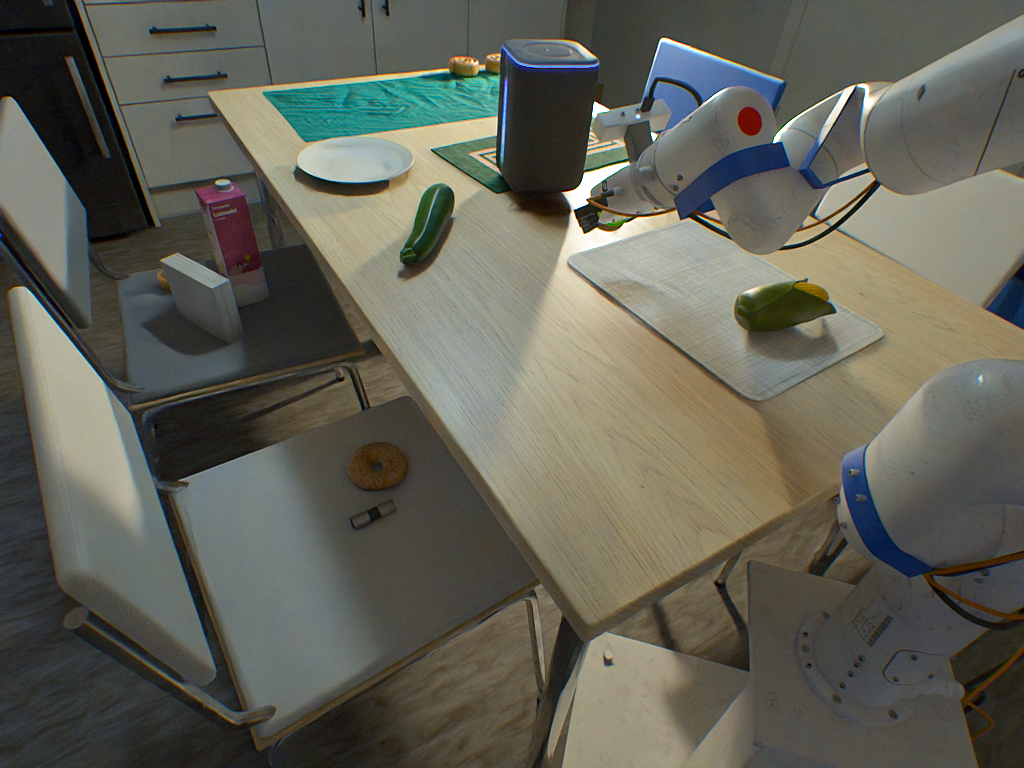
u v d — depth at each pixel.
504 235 0.954
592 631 0.501
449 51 2.506
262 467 0.944
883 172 0.455
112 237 2.262
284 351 1.148
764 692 0.646
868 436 0.678
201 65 2.097
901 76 2.152
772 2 2.474
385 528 0.878
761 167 0.558
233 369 1.102
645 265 0.911
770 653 0.677
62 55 1.828
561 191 1.055
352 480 0.927
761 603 0.722
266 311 1.234
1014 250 1.082
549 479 0.602
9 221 0.800
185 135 2.200
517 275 0.871
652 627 1.288
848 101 0.535
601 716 1.139
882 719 0.624
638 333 0.789
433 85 1.463
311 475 0.939
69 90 1.886
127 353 1.116
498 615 1.284
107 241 2.240
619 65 3.294
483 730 1.119
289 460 0.957
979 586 0.494
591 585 0.520
